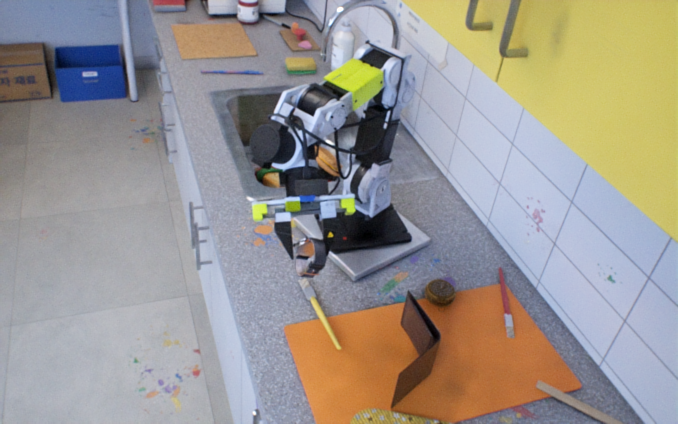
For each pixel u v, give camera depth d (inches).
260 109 70.95
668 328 36.72
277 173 66.12
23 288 88.57
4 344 80.56
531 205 47.83
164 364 80.60
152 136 124.12
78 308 86.65
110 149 118.92
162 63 100.53
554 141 44.31
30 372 77.60
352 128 70.00
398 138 64.92
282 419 37.03
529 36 25.11
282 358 40.65
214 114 65.20
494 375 41.12
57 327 83.63
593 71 22.00
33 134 120.35
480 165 54.01
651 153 20.03
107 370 78.98
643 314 38.44
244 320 42.93
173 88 68.90
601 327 42.16
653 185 20.12
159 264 95.26
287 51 80.06
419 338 40.79
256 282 46.00
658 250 36.69
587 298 43.12
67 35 137.09
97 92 132.28
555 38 23.66
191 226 68.66
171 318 86.91
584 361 43.09
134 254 96.46
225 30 82.91
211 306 75.30
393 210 53.12
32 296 87.54
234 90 69.67
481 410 38.81
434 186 58.58
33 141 118.44
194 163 57.61
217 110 65.63
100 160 115.68
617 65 20.92
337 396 38.55
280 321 43.19
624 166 21.19
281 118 37.80
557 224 45.17
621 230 39.28
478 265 50.10
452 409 38.65
